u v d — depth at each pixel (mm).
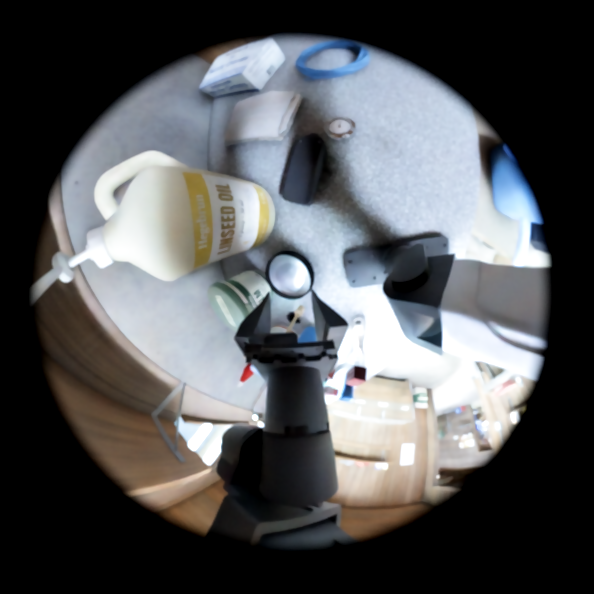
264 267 287
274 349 85
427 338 61
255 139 117
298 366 91
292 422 52
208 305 341
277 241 237
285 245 234
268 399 73
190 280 267
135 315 136
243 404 633
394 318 202
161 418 135
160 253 70
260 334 98
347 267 194
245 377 495
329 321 107
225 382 454
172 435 109
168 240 69
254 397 786
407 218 114
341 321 105
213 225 105
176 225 69
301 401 65
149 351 163
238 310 204
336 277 222
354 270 190
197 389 301
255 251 274
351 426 1202
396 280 78
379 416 940
